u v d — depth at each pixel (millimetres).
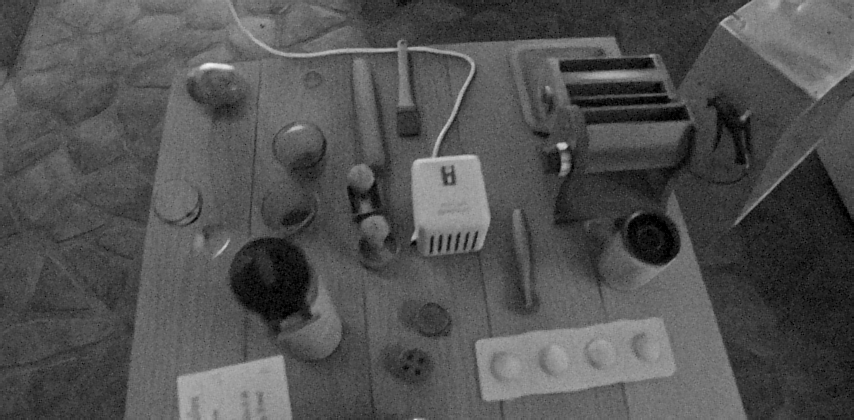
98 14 2125
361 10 2107
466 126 860
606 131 652
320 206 792
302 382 674
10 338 1481
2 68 1946
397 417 655
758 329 1503
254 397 663
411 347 696
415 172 704
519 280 739
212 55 1999
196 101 843
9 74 1972
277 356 688
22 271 1581
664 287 734
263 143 844
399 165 825
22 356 1456
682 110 676
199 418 649
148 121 1853
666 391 667
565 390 667
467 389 671
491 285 736
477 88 897
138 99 1901
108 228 1655
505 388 669
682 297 727
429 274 743
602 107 664
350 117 868
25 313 1518
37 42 2054
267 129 857
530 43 948
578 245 764
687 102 668
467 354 692
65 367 1444
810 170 1770
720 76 1014
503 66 921
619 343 695
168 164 827
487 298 727
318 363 685
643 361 682
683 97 1130
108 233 1644
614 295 729
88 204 1696
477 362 685
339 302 724
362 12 2102
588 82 714
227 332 703
